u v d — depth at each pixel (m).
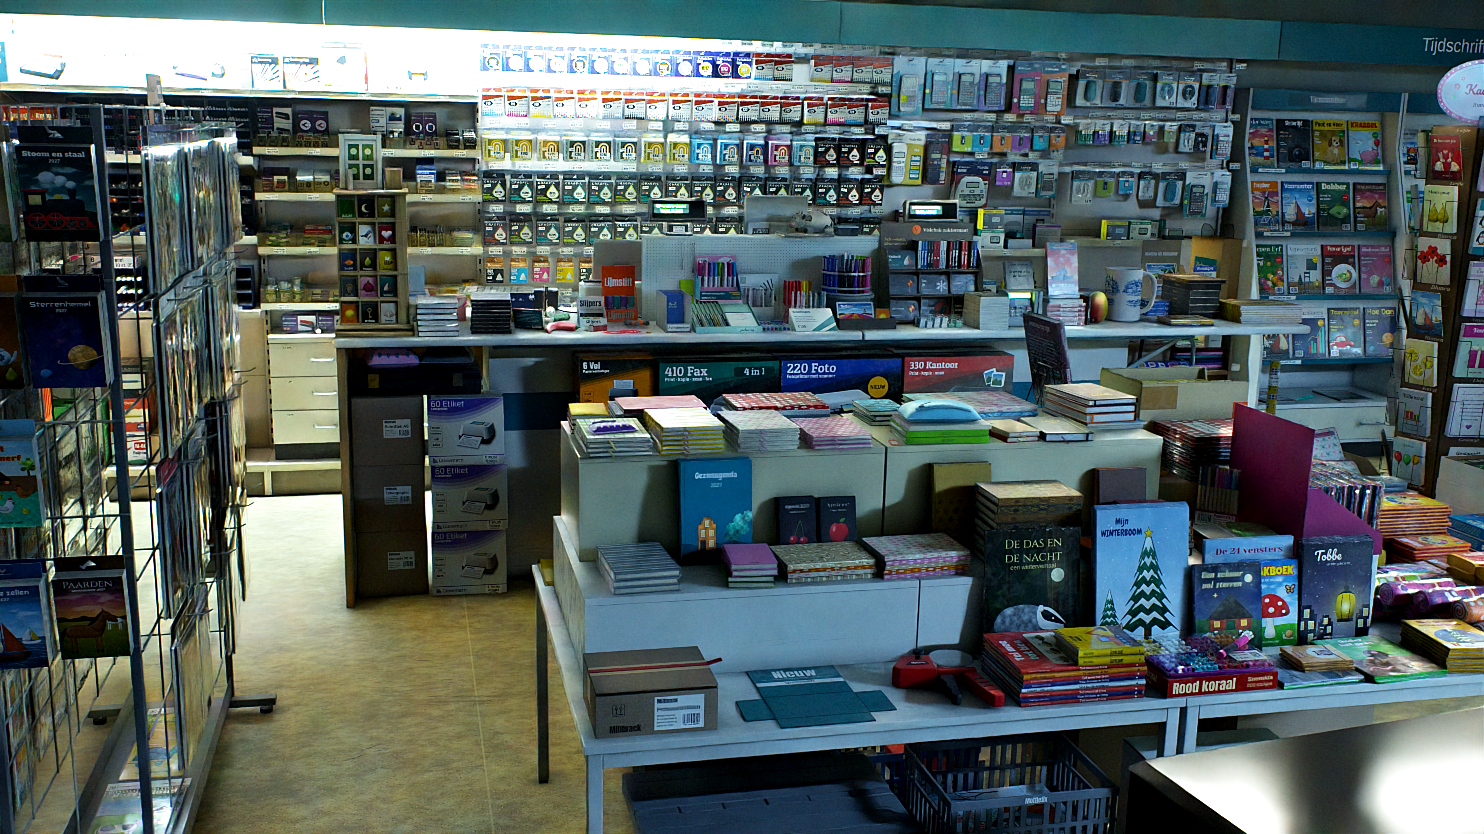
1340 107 7.974
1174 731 3.039
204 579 3.386
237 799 3.796
